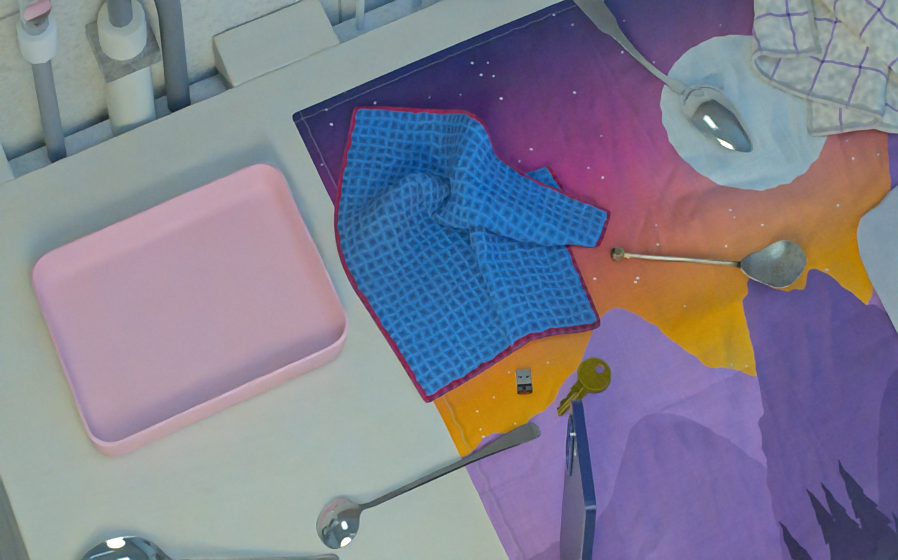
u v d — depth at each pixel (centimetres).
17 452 177.8
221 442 178.5
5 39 189.0
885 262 186.4
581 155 193.2
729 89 197.1
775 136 194.5
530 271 185.8
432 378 181.2
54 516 174.9
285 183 188.3
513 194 187.7
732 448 178.5
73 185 191.3
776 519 175.2
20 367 181.9
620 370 182.1
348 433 179.0
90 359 182.0
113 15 188.0
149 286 185.7
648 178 191.9
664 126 194.8
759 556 173.3
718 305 185.3
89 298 185.0
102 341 182.9
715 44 199.7
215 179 191.7
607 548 173.8
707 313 185.0
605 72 197.9
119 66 189.7
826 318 184.8
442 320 184.1
